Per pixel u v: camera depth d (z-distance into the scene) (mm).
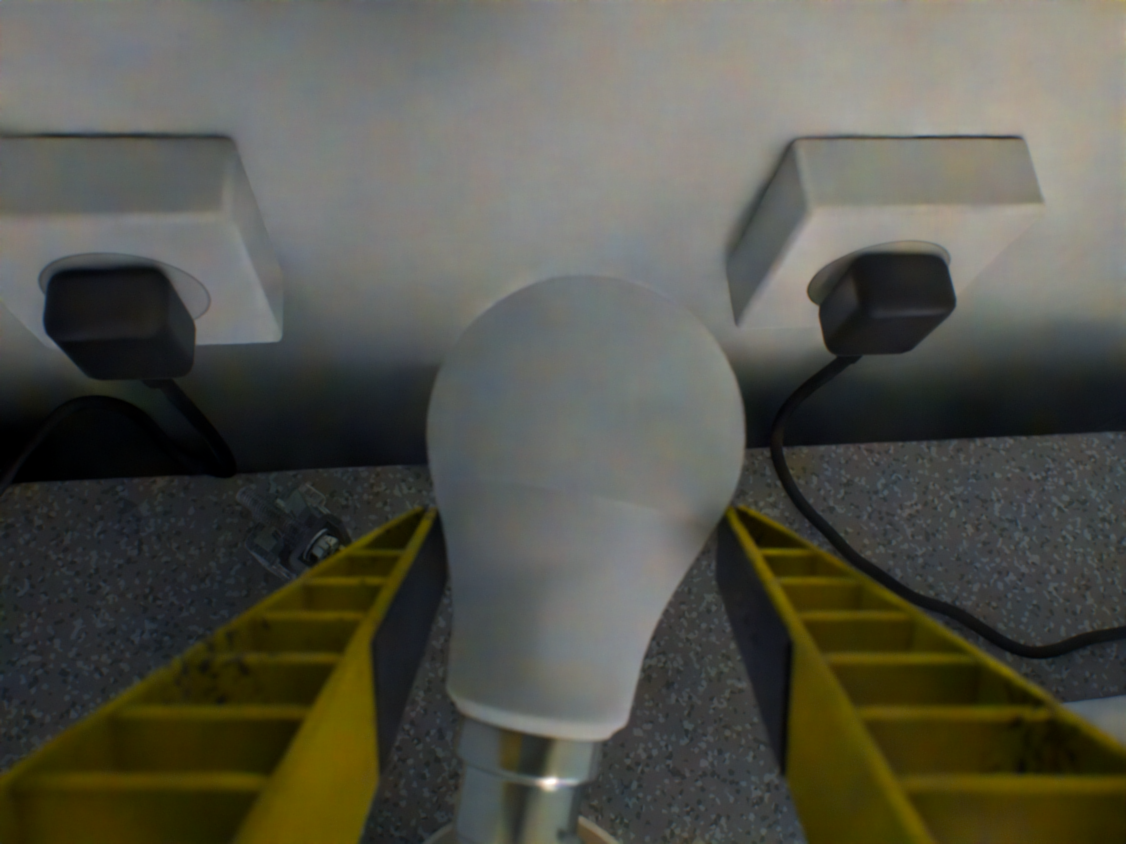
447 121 273
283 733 96
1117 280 415
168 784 84
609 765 381
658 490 145
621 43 249
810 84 271
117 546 390
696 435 147
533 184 307
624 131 284
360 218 317
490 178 301
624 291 155
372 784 117
